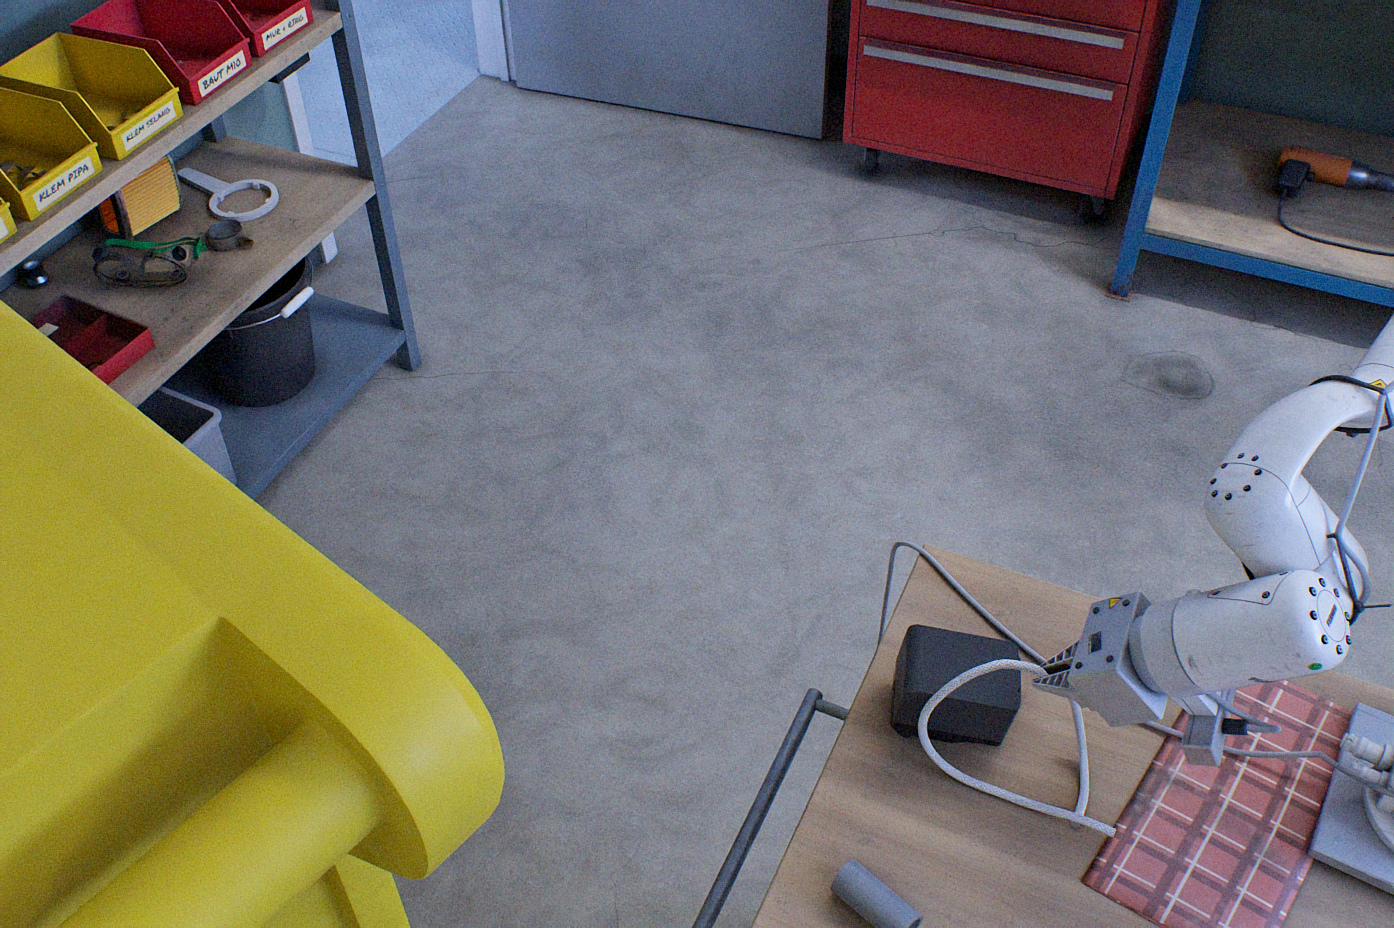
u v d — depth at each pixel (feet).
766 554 7.904
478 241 10.609
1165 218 9.202
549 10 11.791
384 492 8.494
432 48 13.316
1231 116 10.224
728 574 7.803
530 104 12.289
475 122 12.092
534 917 6.225
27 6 7.261
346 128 12.160
